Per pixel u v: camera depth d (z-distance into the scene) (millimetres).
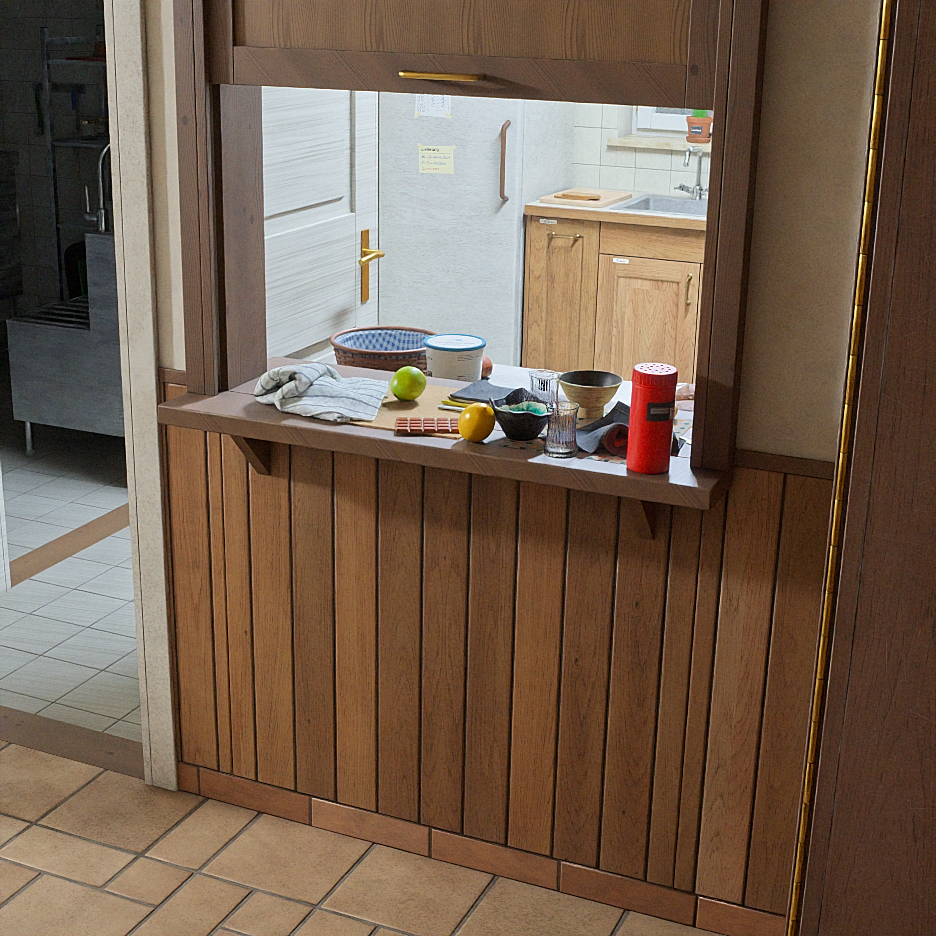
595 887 2975
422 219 5933
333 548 3004
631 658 2798
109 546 4769
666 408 2514
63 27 7116
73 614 4264
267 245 3492
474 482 2828
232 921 2901
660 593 2736
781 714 2705
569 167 6224
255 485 3036
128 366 3070
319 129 3645
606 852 2943
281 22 2700
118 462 5577
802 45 2367
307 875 3056
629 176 6196
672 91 2440
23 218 7535
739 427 2591
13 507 5093
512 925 2908
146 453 3115
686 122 6203
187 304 2926
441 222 5903
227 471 3055
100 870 3054
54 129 7304
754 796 2777
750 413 2575
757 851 2805
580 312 5829
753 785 2770
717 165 2427
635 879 2936
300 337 3699
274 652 3138
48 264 7552
